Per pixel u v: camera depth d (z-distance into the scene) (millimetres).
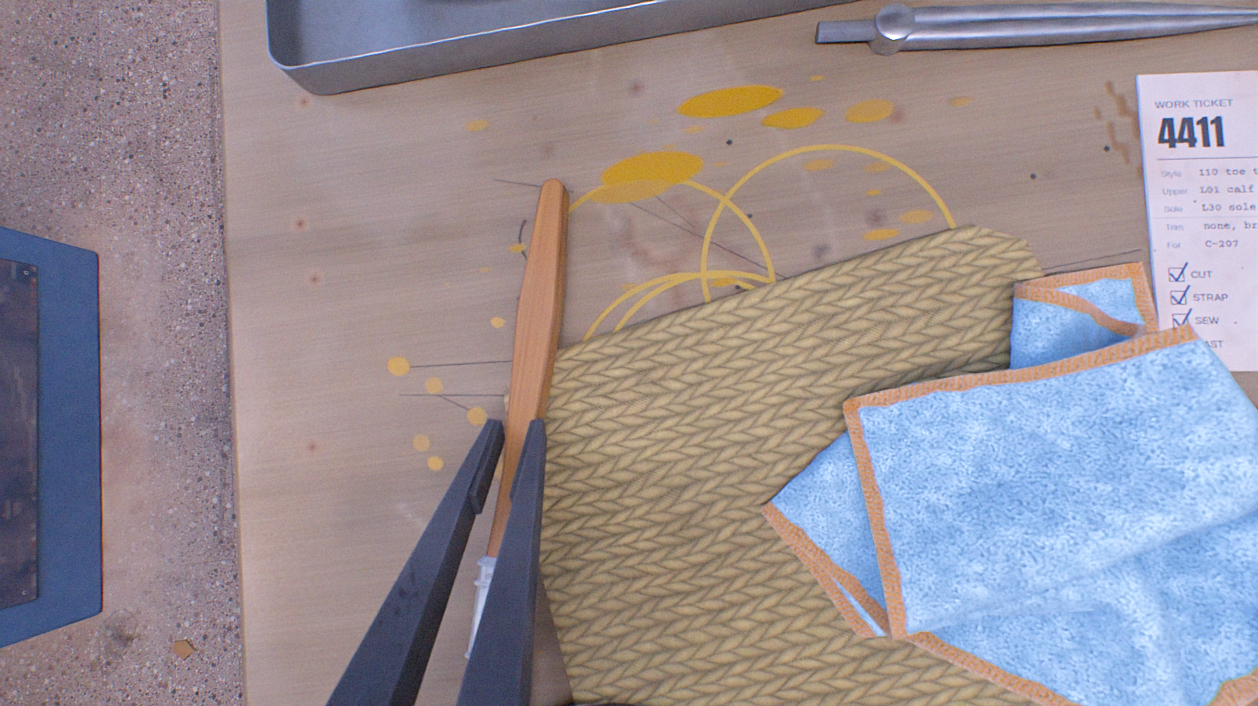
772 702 170
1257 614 131
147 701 1074
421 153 205
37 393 1031
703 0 183
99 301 1175
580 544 180
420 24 208
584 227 196
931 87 190
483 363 194
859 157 190
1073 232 181
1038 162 184
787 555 174
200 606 1085
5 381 984
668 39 201
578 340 192
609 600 177
